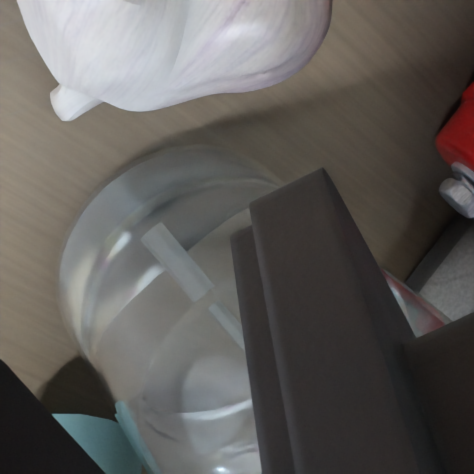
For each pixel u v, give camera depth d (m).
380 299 0.054
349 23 0.239
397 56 0.250
